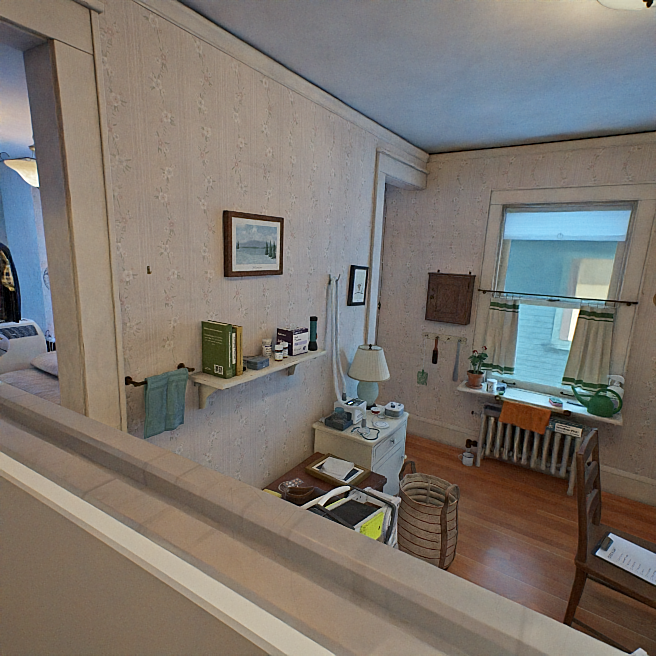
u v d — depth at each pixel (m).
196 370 1.698
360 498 0.729
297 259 2.157
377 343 3.920
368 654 0.071
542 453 3.062
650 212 2.692
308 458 2.341
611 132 2.699
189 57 1.477
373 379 2.590
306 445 2.494
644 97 2.110
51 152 1.205
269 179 1.897
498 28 1.498
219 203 1.675
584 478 1.683
